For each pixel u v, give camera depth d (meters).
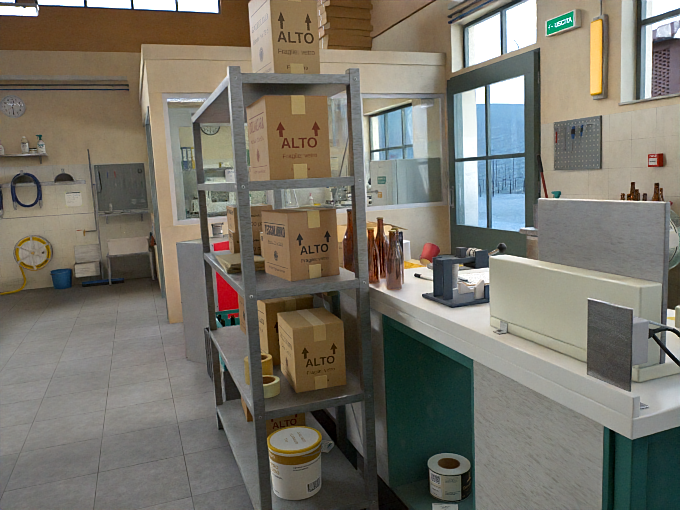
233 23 8.274
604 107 4.133
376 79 5.859
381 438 2.091
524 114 4.897
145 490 2.454
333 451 2.439
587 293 1.207
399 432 2.043
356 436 2.353
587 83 4.263
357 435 2.340
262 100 1.829
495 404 1.370
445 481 1.943
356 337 2.241
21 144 7.417
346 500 2.063
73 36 7.560
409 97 6.053
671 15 3.708
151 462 2.701
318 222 1.992
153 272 7.845
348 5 6.270
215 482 2.493
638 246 1.142
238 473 2.561
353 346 2.283
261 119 1.863
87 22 7.600
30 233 7.643
